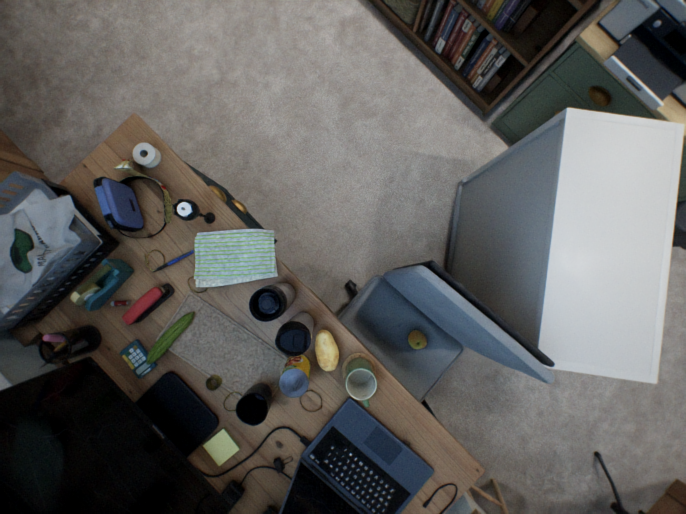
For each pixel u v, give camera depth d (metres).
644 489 1.520
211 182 1.304
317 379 0.816
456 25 1.334
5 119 1.602
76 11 1.621
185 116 1.598
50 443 0.540
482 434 1.533
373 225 1.573
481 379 1.543
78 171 0.839
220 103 1.600
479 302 0.686
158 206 0.835
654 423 1.531
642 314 0.797
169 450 0.701
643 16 0.872
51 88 1.607
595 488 1.521
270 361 0.815
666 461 1.524
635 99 1.007
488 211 1.225
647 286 0.800
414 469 0.791
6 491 0.454
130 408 0.706
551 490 1.521
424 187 1.579
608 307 0.798
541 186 0.906
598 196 0.809
